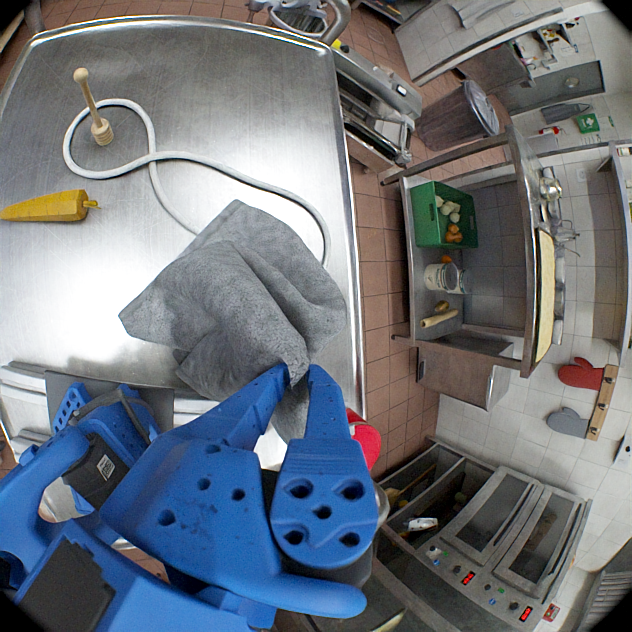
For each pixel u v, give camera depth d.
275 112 0.262
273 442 0.302
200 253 0.177
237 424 0.075
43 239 0.154
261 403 0.090
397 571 1.219
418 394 1.795
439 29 1.099
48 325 0.165
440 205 1.359
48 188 0.147
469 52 1.045
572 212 0.885
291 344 0.115
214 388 0.177
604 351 0.803
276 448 0.305
